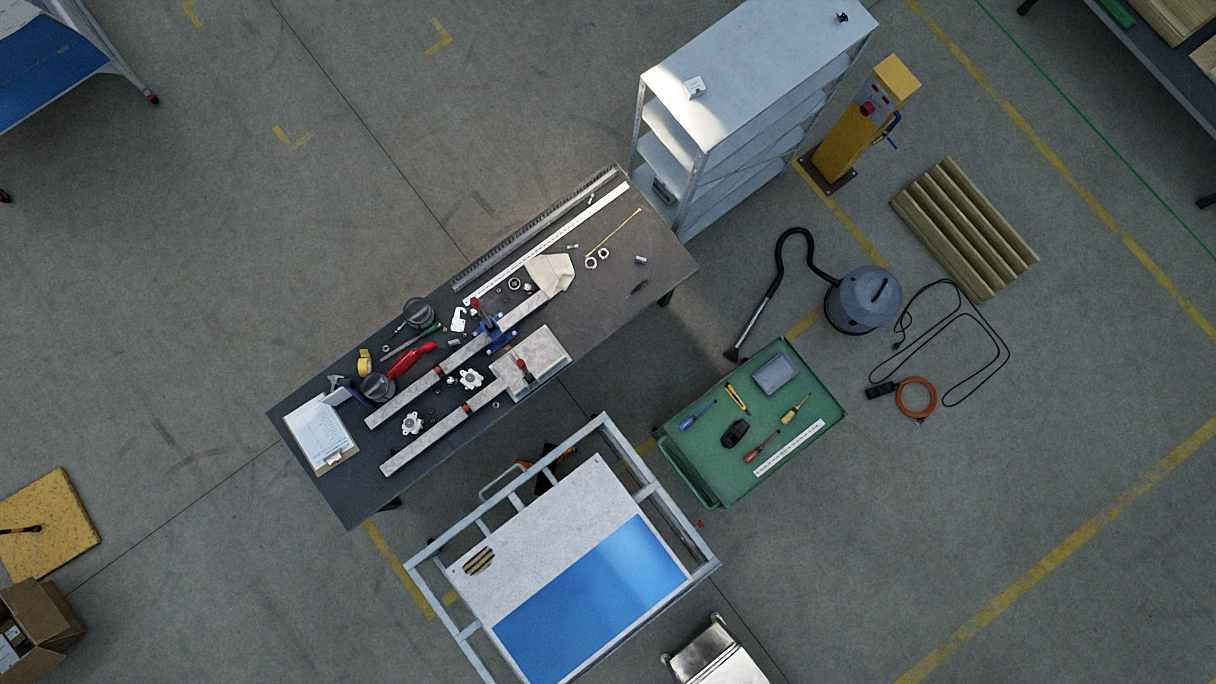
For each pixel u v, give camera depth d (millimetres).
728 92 3175
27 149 4838
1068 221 4746
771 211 4762
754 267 4708
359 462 3681
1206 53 4364
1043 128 4839
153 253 4733
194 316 4672
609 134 4843
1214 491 4493
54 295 4694
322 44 4942
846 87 4886
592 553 3666
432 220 4760
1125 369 4604
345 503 3652
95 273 4715
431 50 4933
